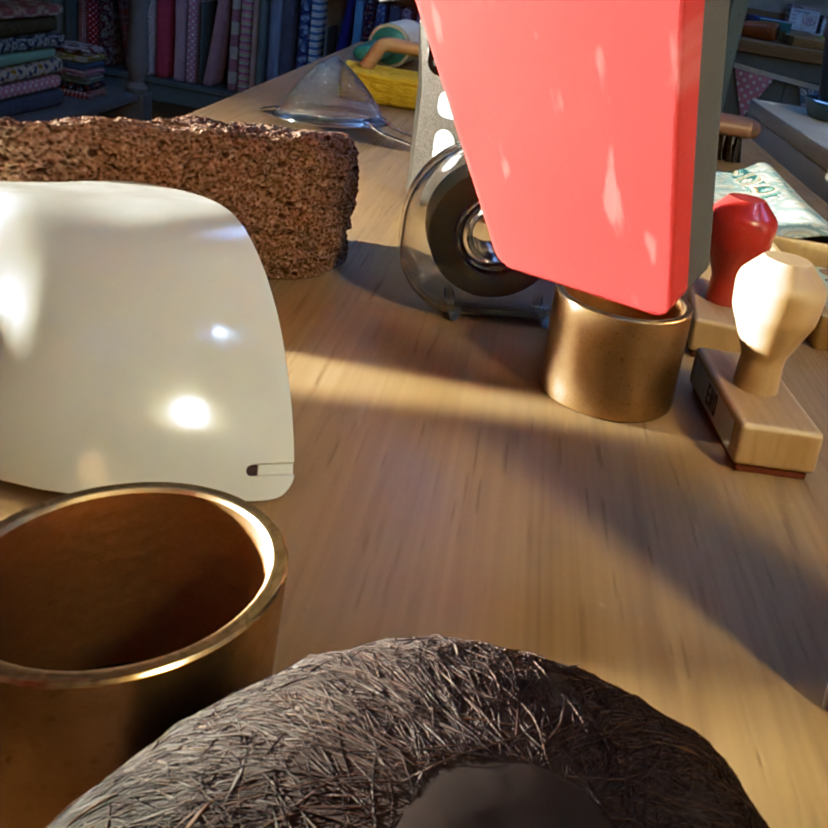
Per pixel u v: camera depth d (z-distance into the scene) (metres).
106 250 0.253
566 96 0.077
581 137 0.078
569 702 0.121
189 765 0.109
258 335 0.259
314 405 0.303
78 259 0.248
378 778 0.104
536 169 0.083
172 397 0.241
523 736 0.112
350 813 0.100
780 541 0.277
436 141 0.530
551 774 0.107
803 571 0.265
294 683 0.121
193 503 0.185
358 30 4.727
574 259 0.087
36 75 3.034
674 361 0.332
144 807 0.106
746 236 0.397
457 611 0.223
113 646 0.192
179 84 4.767
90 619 0.188
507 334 0.386
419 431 0.298
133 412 0.236
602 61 0.072
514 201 0.088
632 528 0.268
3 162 0.320
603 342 0.320
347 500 0.257
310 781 0.103
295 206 0.387
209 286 0.258
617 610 0.234
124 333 0.241
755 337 0.320
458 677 0.122
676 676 0.217
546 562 0.246
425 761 0.106
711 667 0.222
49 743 0.142
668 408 0.341
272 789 0.103
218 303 0.257
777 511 0.292
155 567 0.189
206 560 0.188
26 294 0.240
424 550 0.242
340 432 0.290
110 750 0.145
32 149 0.323
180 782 0.107
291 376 0.319
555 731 0.114
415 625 0.217
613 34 0.070
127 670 0.143
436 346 0.362
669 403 0.340
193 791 0.105
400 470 0.275
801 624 0.243
